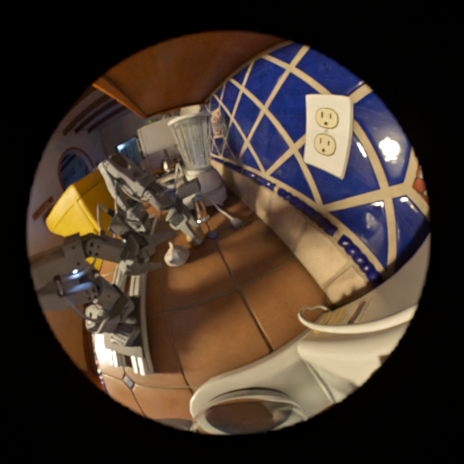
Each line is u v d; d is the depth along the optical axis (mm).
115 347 91
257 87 120
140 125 2079
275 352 118
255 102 157
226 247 307
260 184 291
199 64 73
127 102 110
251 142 247
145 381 68
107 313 90
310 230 195
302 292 200
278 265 254
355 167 76
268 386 66
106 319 88
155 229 393
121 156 170
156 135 1251
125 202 217
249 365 109
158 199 224
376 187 58
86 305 759
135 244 152
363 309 50
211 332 170
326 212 150
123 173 168
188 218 264
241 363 123
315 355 60
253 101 159
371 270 79
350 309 75
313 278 215
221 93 220
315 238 188
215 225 371
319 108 66
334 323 77
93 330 69
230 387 72
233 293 223
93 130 1026
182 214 253
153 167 1573
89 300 65
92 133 1039
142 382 63
